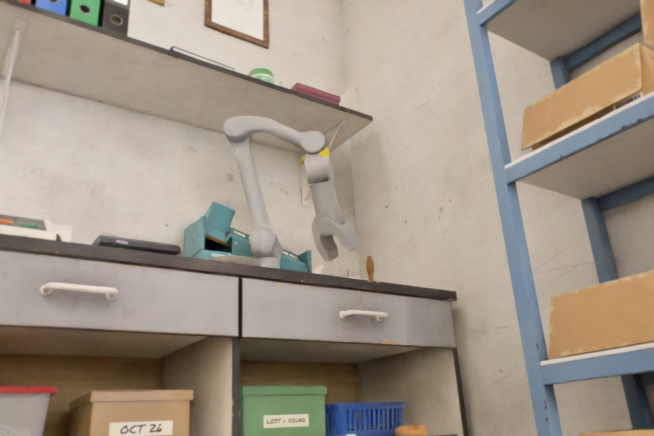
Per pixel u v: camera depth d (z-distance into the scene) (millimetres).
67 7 1490
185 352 1402
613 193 1277
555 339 997
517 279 1066
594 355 923
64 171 1568
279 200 1952
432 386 1589
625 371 876
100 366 1436
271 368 1703
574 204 1383
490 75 1221
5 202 1457
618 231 1281
